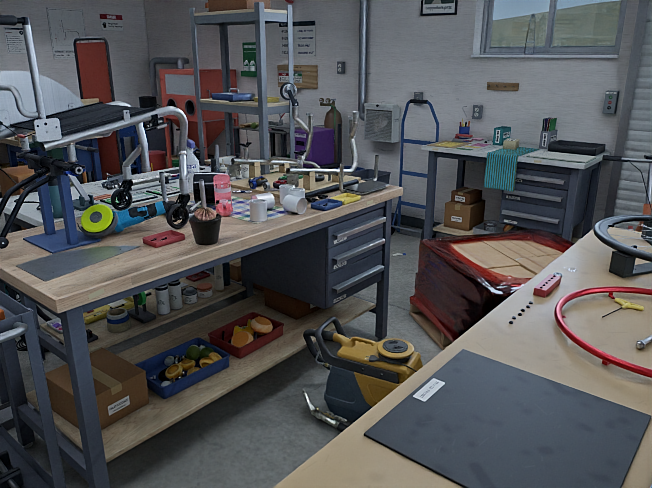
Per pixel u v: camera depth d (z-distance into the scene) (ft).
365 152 17.689
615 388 3.976
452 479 3.096
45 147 5.720
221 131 21.119
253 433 7.794
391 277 13.288
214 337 8.520
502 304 5.320
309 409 8.194
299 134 16.546
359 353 7.740
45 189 6.697
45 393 5.513
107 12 22.127
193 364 7.909
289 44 10.227
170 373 7.711
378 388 7.596
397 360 7.438
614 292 5.592
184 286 10.870
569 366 4.258
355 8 16.629
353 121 9.535
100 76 15.794
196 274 11.460
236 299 12.078
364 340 7.816
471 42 14.587
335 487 3.061
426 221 14.484
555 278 5.739
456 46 14.879
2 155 20.197
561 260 6.466
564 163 11.749
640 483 3.091
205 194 8.150
